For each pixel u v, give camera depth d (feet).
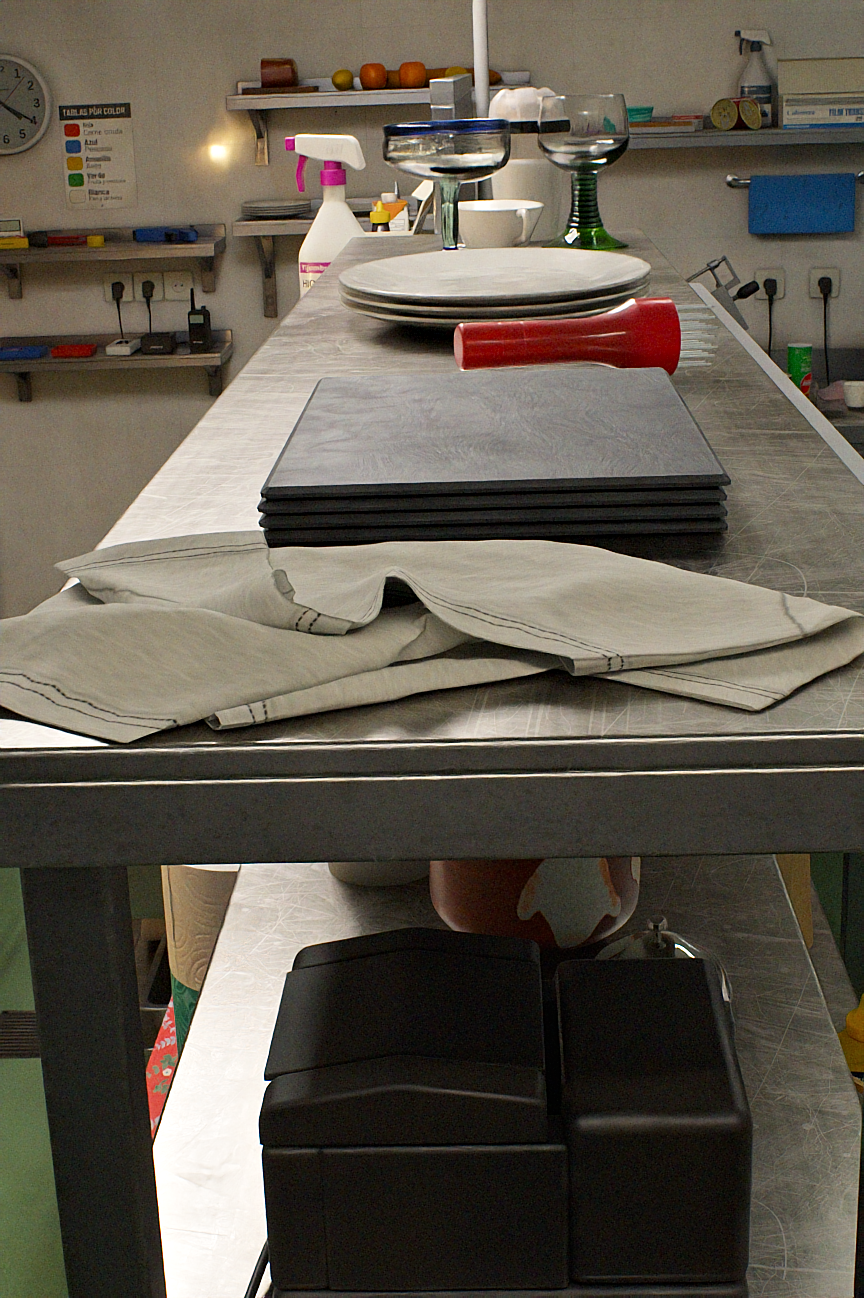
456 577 2.364
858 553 2.506
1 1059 12.023
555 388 3.334
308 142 7.613
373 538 2.640
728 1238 2.389
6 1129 11.212
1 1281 9.774
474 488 2.611
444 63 17.620
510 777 1.879
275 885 3.943
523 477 2.630
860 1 17.316
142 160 17.985
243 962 3.607
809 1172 2.857
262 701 1.925
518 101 6.825
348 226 7.666
